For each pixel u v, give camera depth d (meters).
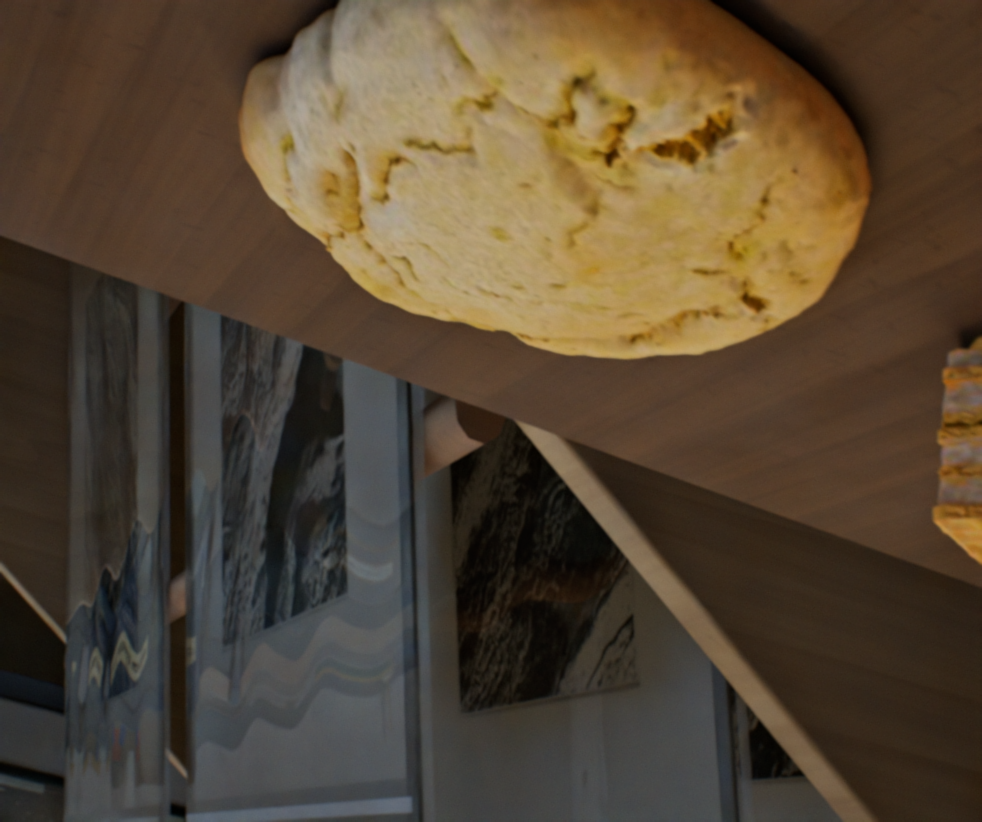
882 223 0.224
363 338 0.304
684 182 0.190
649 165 0.188
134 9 0.211
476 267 0.212
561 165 0.189
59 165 0.260
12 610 3.087
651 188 0.191
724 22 0.182
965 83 0.189
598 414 0.317
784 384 0.284
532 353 0.294
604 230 0.198
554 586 0.701
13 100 0.242
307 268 0.279
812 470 0.322
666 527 0.506
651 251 0.201
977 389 0.246
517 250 0.205
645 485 0.505
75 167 0.260
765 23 0.186
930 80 0.190
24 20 0.220
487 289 0.216
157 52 0.220
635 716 0.633
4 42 0.226
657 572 0.509
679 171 0.188
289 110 0.207
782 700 0.513
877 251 0.232
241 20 0.209
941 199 0.215
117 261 0.293
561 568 0.695
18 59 0.230
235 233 0.271
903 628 0.537
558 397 0.312
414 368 0.314
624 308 0.215
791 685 0.515
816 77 0.194
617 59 0.178
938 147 0.203
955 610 0.547
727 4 0.184
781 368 0.278
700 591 0.507
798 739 0.518
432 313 0.236
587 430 0.327
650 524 0.504
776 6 0.183
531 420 0.328
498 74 0.181
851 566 0.532
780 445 0.312
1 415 1.196
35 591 1.185
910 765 0.529
